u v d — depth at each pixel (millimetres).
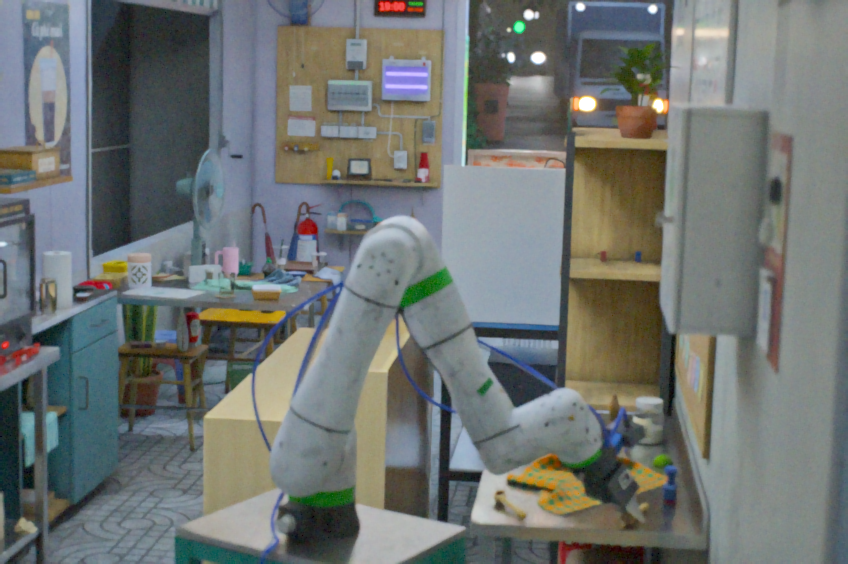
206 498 3961
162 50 10067
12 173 5173
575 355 4281
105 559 4973
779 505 1939
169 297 5964
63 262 5276
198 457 6293
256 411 2800
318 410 2584
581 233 4229
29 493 5253
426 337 2735
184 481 5926
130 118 10159
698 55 3535
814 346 1710
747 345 2374
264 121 10007
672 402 4094
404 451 4407
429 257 2714
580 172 4205
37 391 4656
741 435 2404
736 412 2492
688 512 3023
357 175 9841
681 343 3642
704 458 2928
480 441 2753
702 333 2286
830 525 1557
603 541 2895
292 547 2747
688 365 3427
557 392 2744
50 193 6258
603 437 2776
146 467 6116
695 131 2243
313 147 9964
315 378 2595
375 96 9882
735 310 2275
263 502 3025
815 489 1661
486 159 6336
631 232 4213
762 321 2112
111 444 5760
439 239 9987
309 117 9952
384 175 9951
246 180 9907
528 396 5948
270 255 8990
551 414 2717
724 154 2243
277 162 10020
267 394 4222
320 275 8289
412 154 9909
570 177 3922
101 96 9555
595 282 4245
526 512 2992
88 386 5347
